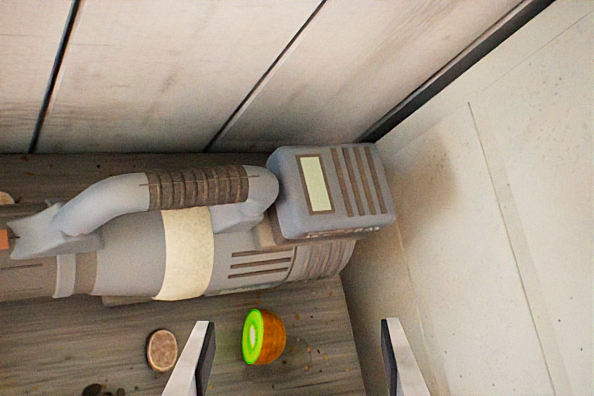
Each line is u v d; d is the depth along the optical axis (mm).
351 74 683
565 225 575
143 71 600
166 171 527
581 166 560
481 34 657
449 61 708
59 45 540
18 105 613
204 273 626
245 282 665
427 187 729
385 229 797
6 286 564
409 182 755
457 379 698
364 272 838
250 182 549
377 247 812
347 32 605
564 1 572
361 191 626
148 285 617
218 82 645
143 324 693
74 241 548
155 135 727
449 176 698
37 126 663
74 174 716
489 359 658
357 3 565
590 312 557
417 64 691
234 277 647
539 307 606
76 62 566
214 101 680
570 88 566
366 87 718
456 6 600
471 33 652
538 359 605
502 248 638
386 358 232
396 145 778
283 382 736
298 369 749
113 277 598
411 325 761
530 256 613
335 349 777
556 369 592
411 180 752
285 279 688
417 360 754
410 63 686
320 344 771
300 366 751
